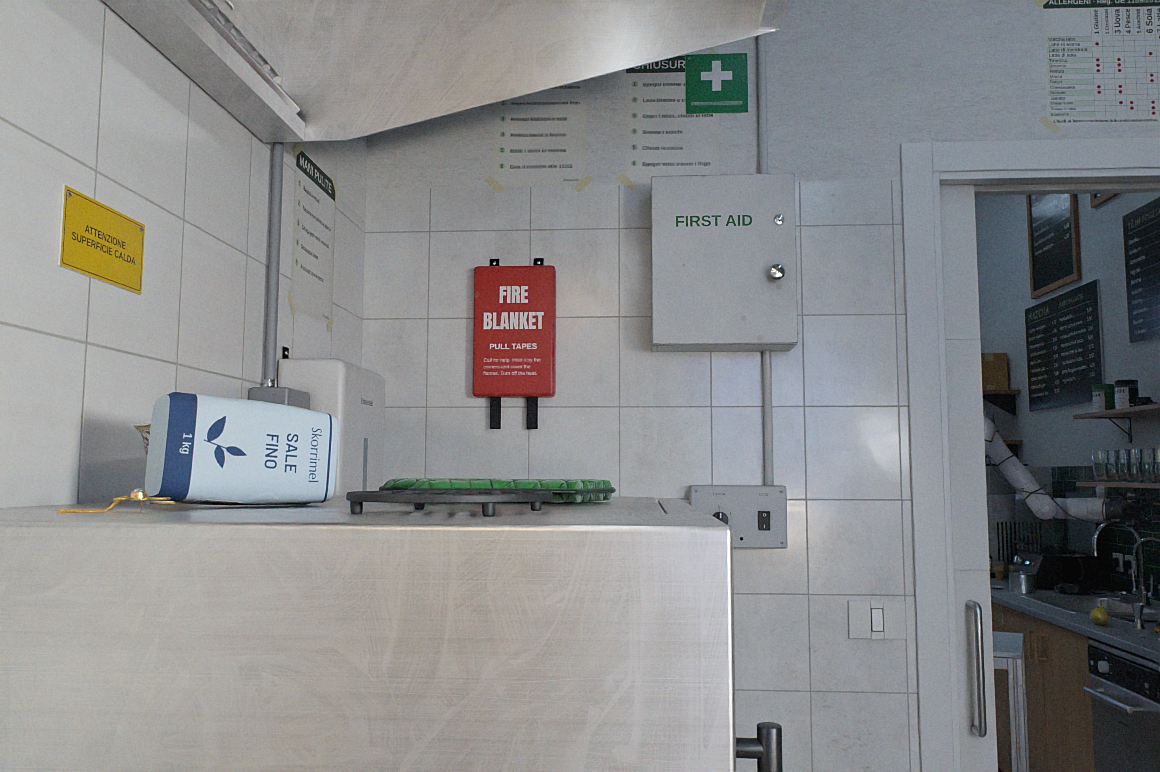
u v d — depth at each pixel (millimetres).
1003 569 4705
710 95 2021
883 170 1981
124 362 1090
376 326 2024
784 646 1897
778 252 1856
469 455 1982
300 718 612
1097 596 4077
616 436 1964
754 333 1843
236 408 873
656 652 600
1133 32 1973
